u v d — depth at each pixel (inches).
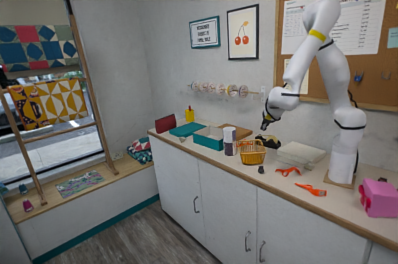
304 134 52.34
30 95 66.73
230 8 57.70
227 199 51.05
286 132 55.83
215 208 56.04
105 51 87.39
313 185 39.20
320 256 36.23
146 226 82.78
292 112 53.02
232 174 47.16
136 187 88.43
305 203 35.25
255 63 56.82
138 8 91.27
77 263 70.48
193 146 58.84
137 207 90.41
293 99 30.86
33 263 69.74
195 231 68.51
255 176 43.35
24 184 77.14
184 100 85.50
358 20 38.23
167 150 66.91
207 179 54.95
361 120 34.18
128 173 84.95
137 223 84.62
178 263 67.44
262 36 53.18
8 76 64.53
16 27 61.64
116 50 89.97
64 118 73.49
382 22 36.03
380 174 40.51
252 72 58.30
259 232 45.94
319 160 46.84
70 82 72.76
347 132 35.08
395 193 30.13
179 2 71.65
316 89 46.86
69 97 73.38
